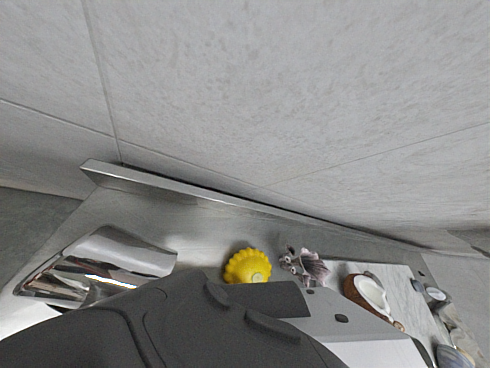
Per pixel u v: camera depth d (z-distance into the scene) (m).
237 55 0.066
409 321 0.491
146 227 0.235
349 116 0.088
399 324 0.420
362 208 0.271
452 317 0.783
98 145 0.164
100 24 0.061
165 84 0.083
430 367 0.280
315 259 0.315
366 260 0.576
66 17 0.060
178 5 0.053
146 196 0.255
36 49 0.074
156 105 0.099
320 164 0.144
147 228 0.235
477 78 0.063
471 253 0.911
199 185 0.261
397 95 0.073
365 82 0.070
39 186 0.505
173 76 0.078
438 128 0.088
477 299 1.185
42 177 0.360
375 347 0.057
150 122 0.116
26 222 0.665
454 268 1.331
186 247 0.253
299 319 0.074
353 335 0.060
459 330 0.664
